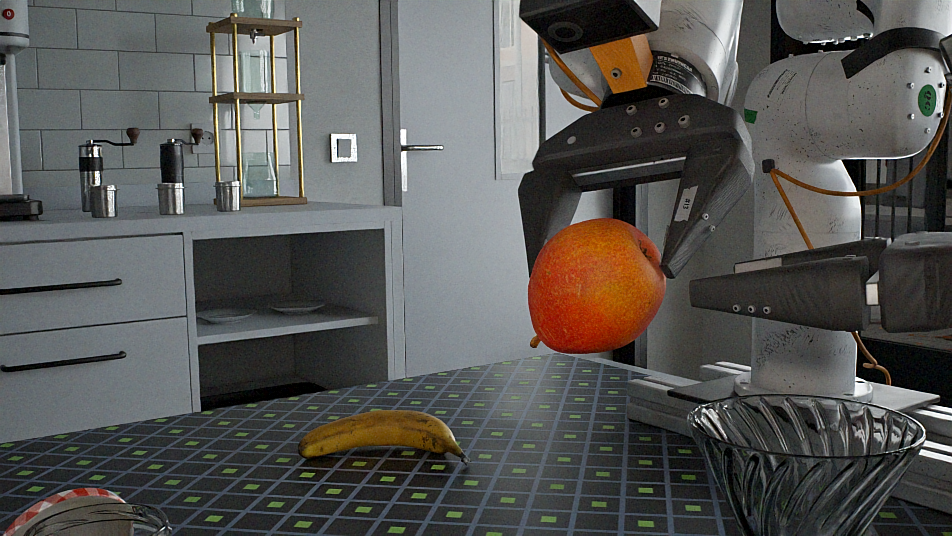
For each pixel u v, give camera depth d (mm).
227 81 2609
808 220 819
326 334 2507
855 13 783
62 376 1820
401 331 2244
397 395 1088
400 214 2214
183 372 1956
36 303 1781
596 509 723
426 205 3136
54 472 823
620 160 555
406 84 3052
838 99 770
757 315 406
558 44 547
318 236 2500
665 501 737
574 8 509
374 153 2887
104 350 1861
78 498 554
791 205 815
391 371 2238
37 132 2345
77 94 2390
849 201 826
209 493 769
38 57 2329
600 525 691
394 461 848
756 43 3451
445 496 757
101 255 1842
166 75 2513
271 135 2696
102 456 869
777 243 836
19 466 840
